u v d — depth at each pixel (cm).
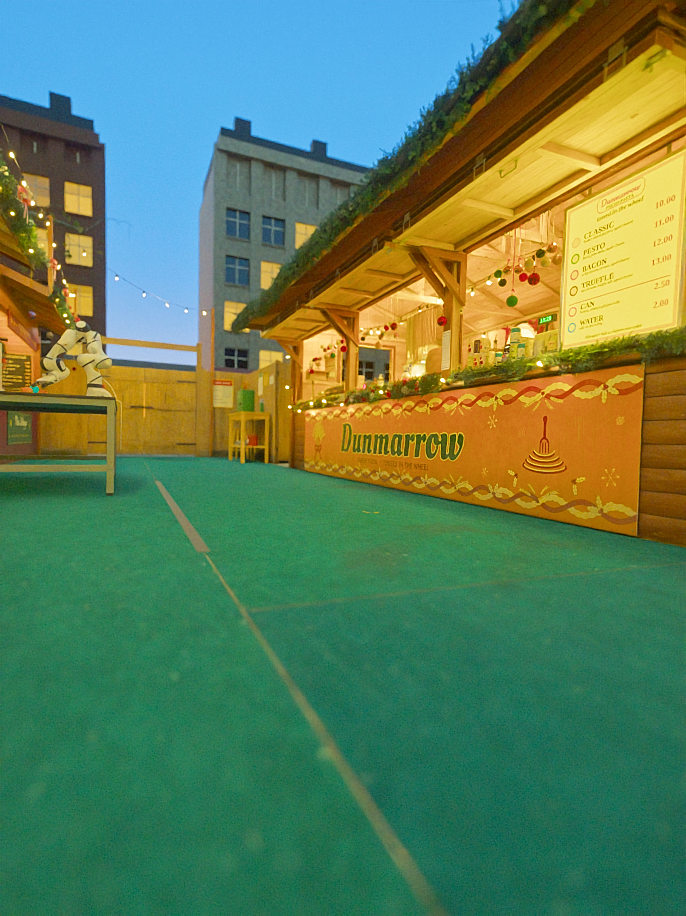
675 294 240.6
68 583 148.4
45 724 77.1
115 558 179.0
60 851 54.3
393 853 54.5
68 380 980.4
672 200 243.1
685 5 182.3
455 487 374.6
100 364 418.7
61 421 978.2
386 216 402.5
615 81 200.9
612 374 255.6
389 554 194.2
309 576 160.4
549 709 84.3
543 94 269.2
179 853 54.1
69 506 304.5
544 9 182.0
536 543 223.7
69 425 983.9
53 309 755.9
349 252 487.5
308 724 77.8
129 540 209.8
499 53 205.9
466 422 363.2
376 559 185.5
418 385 411.0
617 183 269.4
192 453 1079.4
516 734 76.9
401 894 49.9
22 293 740.1
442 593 146.1
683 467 224.9
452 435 378.6
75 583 148.5
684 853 56.4
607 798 64.1
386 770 67.7
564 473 282.3
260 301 554.4
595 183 284.9
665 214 246.0
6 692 86.4
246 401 997.6
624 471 249.0
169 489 412.5
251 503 335.7
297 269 450.2
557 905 49.5
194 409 1075.5
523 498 310.8
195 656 100.8
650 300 251.6
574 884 51.8
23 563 170.3
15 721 77.9
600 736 77.3
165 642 107.3
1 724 77.1
